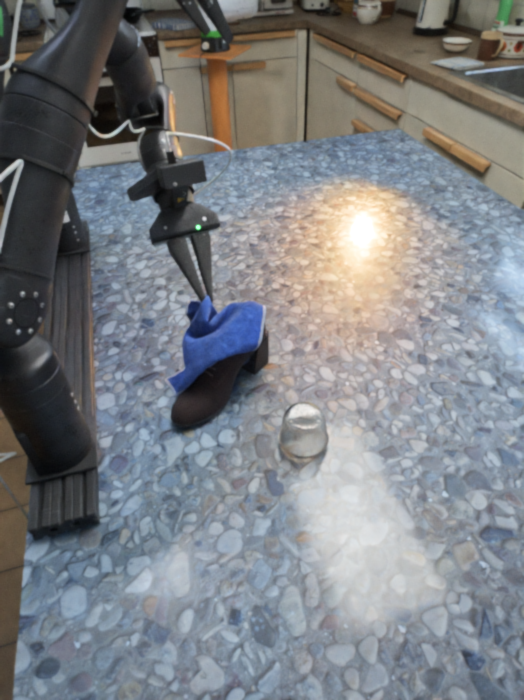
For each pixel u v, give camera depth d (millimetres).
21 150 515
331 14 2930
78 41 525
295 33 2901
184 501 721
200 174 722
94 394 874
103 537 682
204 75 2899
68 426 685
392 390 877
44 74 514
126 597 621
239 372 920
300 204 1437
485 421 820
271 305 1073
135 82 750
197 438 807
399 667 558
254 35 2816
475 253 1214
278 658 567
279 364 934
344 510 704
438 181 1536
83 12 522
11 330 533
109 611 609
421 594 616
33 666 567
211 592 624
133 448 794
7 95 520
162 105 838
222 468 762
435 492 723
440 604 607
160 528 690
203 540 676
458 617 595
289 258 1216
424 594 616
